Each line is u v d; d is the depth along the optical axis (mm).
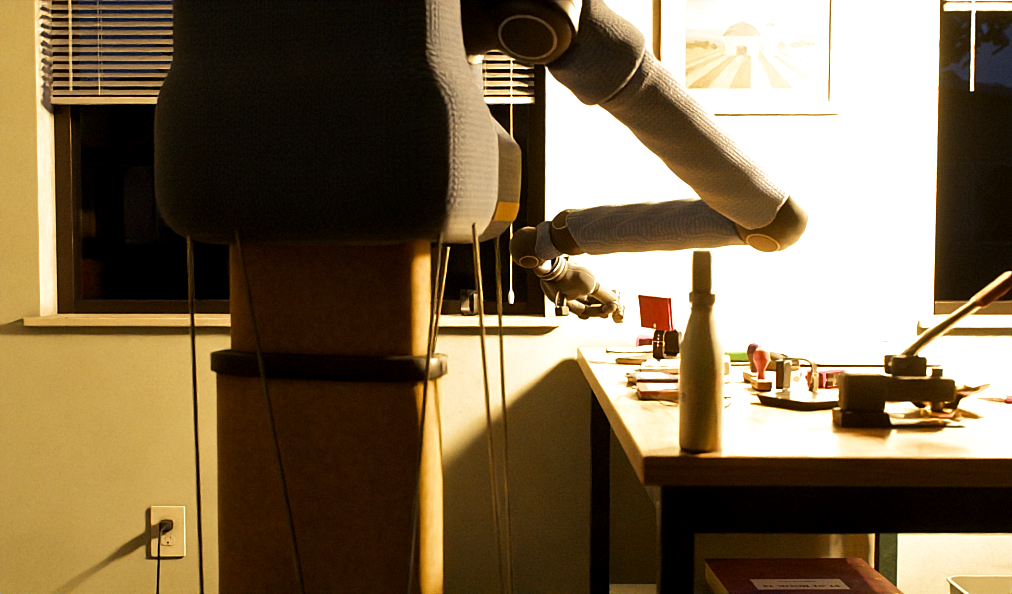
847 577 3040
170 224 1898
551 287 2709
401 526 1862
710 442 1739
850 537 3354
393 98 1756
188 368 3348
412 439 1859
